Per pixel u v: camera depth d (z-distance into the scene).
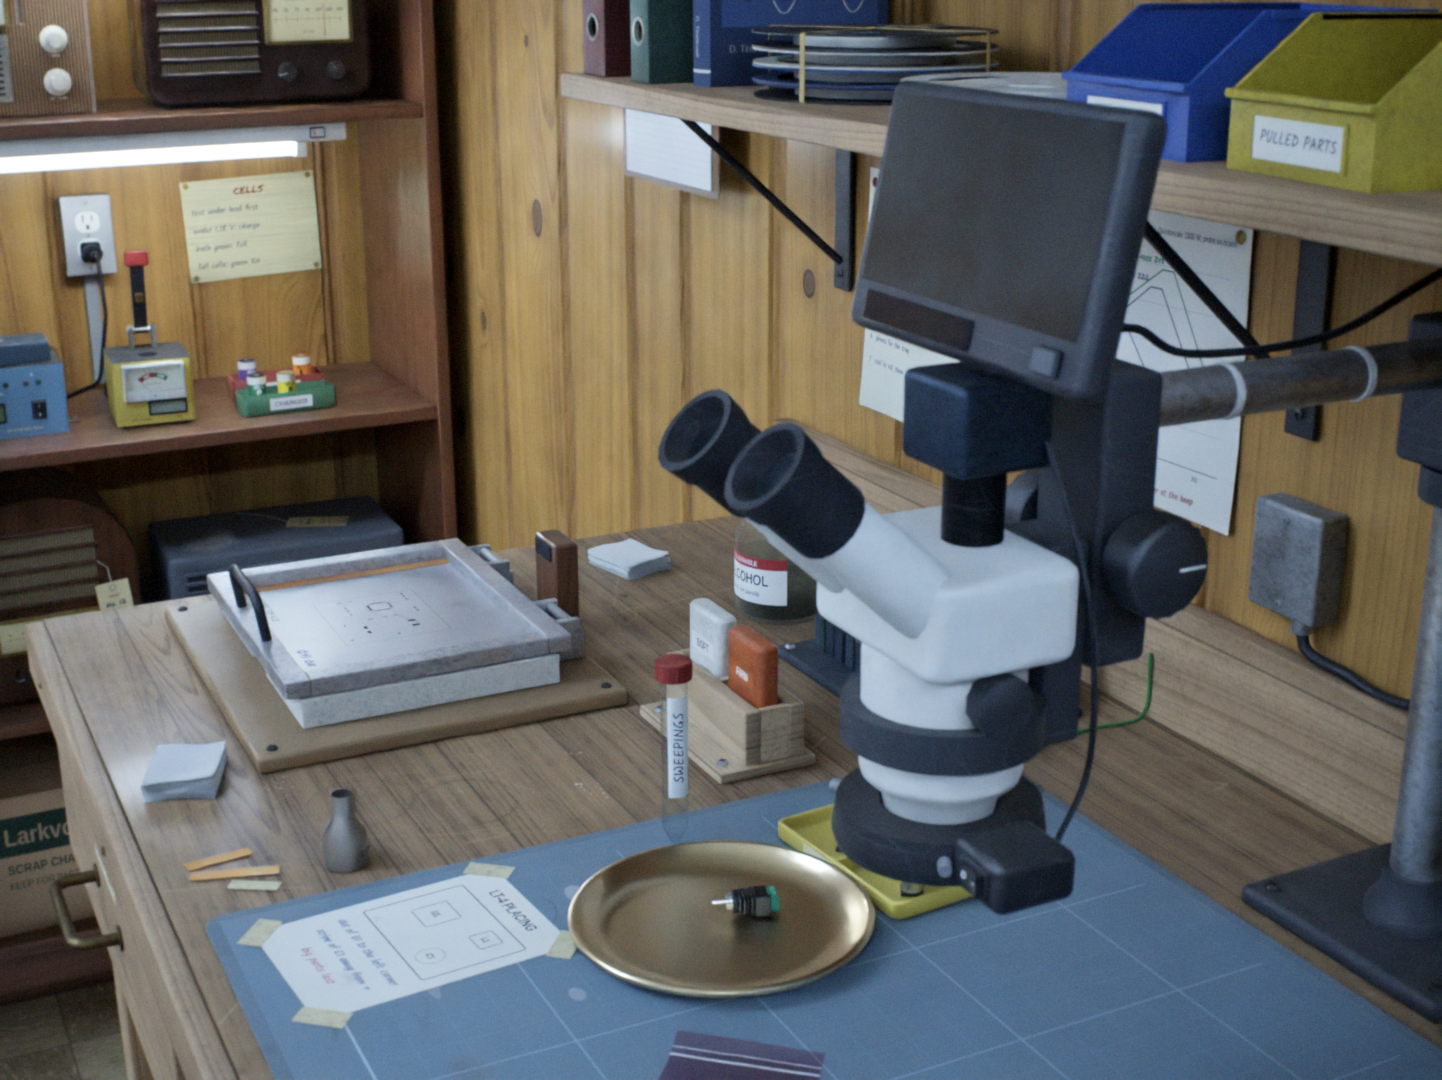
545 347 2.356
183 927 1.038
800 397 1.763
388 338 2.795
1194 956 1.000
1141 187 0.687
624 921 1.038
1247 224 0.858
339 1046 0.920
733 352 1.877
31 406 2.459
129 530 2.829
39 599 2.497
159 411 2.507
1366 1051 0.912
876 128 1.138
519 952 1.006
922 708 0.790
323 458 2.938
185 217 2.735
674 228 1.962
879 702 0.803
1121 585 0.789
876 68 1.254
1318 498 1.162
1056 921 1.037
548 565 1.457
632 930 1.028
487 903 1.058
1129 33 1.027
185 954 1.013
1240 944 1.011
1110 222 0.691
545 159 2.266
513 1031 0.933
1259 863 1.107
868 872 1.085
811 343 1.729
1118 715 1.321
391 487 2.896
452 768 1.239
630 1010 0.952
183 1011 0.956
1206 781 1.216
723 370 1.903
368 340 2.917
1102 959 0.998
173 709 1.334
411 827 1.156
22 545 2.466
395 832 1.150
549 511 2.427
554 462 2.385
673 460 0.770
